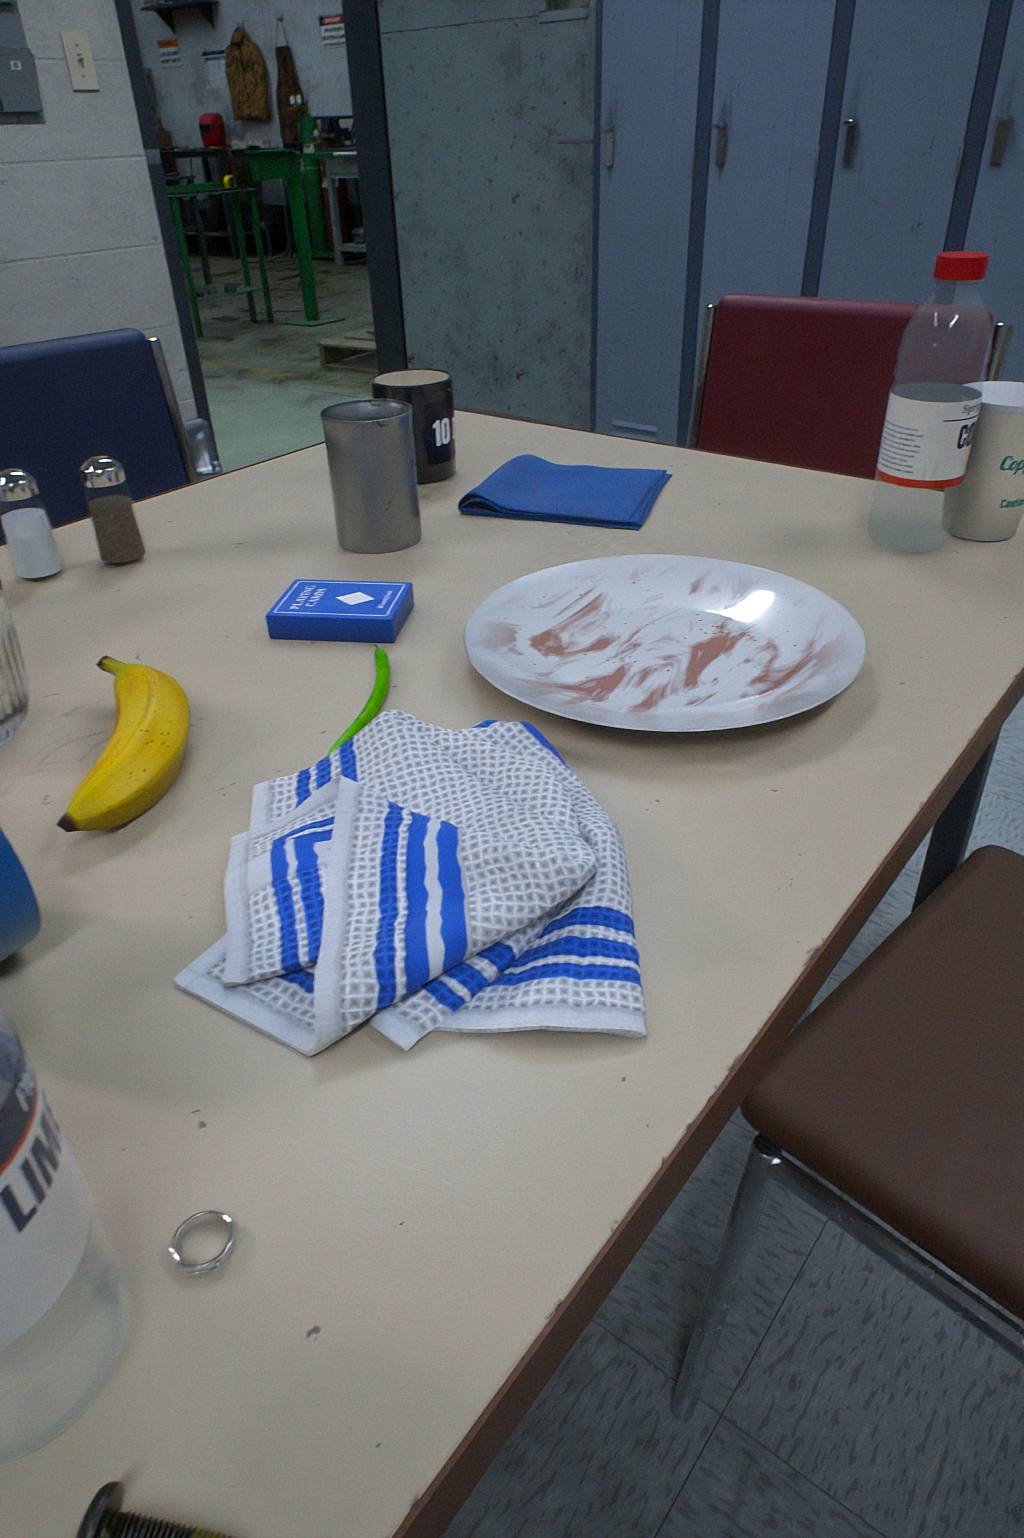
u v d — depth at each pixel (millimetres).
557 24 2599
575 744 572
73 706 628
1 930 394
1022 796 1774
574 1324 313
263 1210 331
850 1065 705
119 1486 253
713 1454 919
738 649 655
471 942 399
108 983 422
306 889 438
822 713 592
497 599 698
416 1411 278
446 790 487
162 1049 391
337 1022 380
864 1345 996
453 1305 303
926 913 837
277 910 436
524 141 2810
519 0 2637
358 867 441
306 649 687
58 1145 253
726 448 1434
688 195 2306
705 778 538
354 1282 310
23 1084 235
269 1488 263
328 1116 362
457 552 832
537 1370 298
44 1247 244
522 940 418
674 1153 344
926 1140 652
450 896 420
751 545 825
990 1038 721
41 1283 245
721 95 2164
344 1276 311
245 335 6003
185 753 577
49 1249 246
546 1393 968
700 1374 887
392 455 796
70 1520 259
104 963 432
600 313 2584
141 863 491
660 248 2405
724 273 2336
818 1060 710
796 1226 1104
